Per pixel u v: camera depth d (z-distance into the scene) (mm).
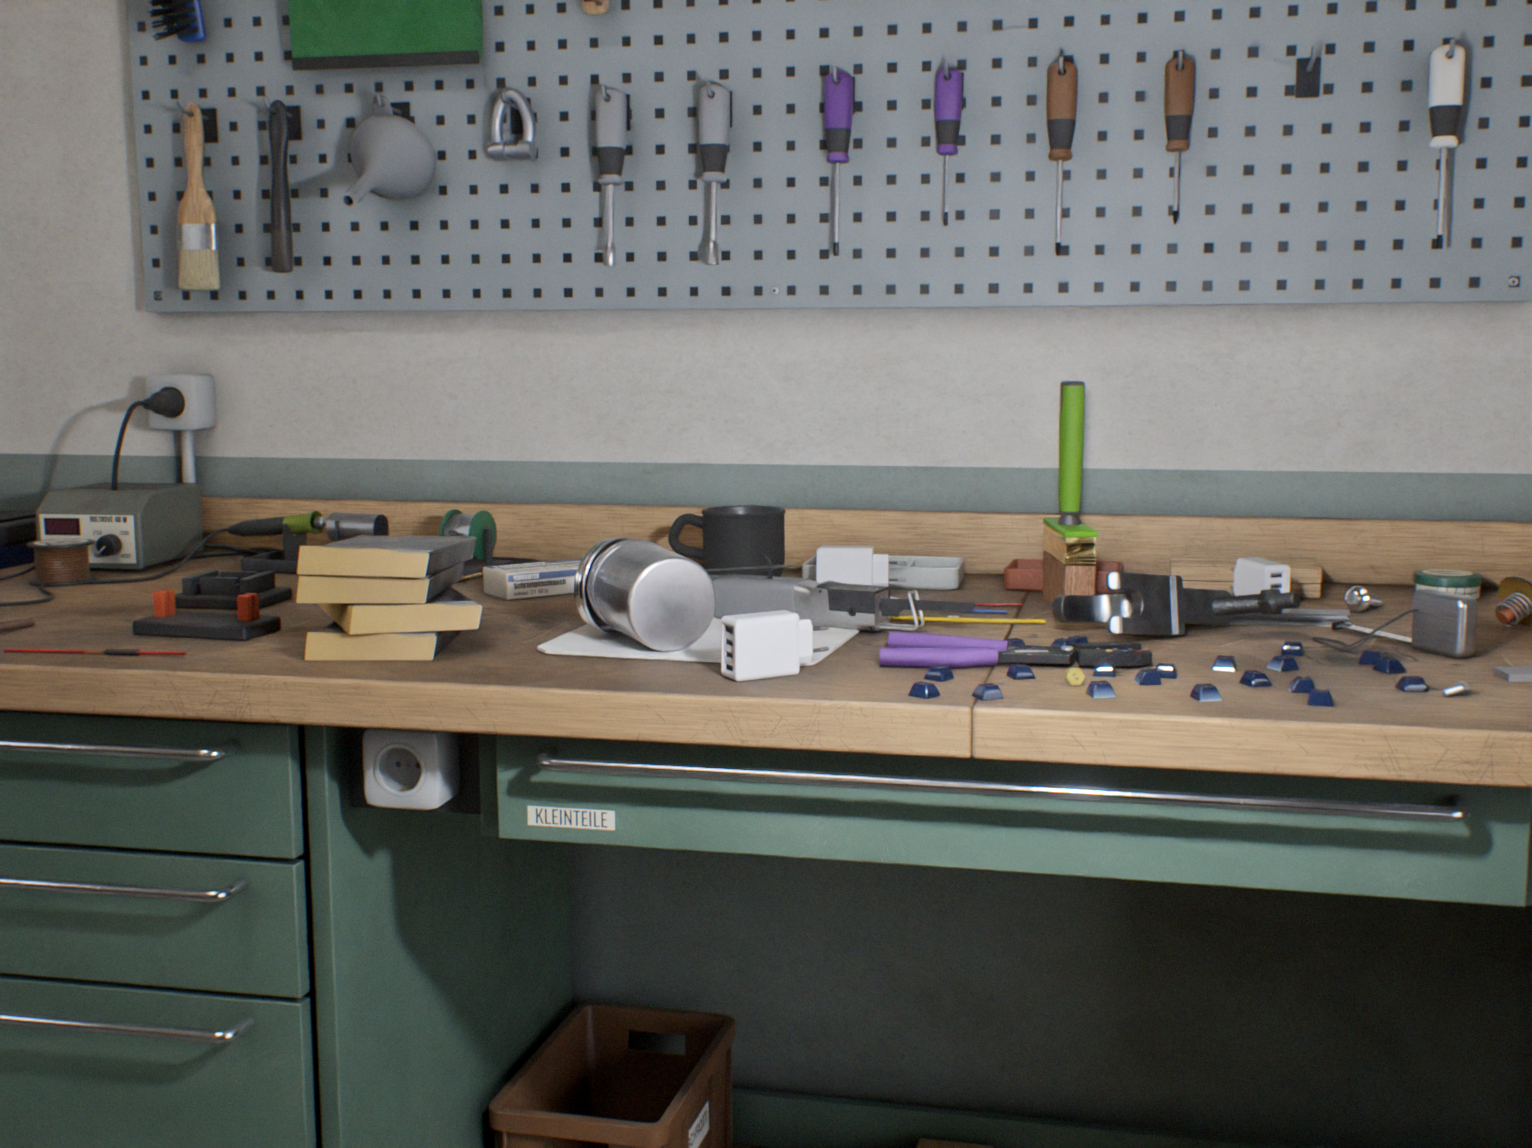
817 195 1910
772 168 1917
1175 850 1290
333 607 1522
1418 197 1772
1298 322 1840
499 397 2056
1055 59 1832
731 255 1941
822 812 1348
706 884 2085
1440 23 1744
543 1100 1932
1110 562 1856
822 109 1895
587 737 1336
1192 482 1888
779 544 1849
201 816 1475
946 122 1820
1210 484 1884
